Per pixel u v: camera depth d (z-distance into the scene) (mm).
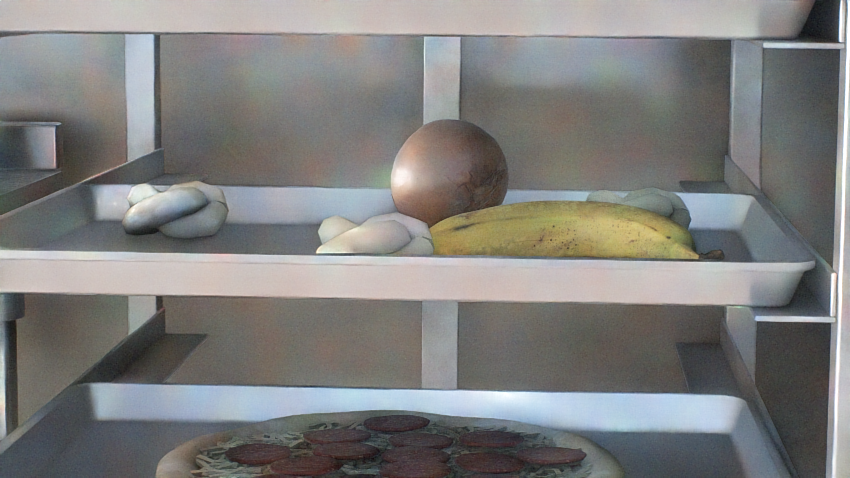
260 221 1350
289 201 1352
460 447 1246
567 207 1164
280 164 1793
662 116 1766
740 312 1662
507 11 1015
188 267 1041
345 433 1274
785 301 1030
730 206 1332
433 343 1695
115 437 1323
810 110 1756
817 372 1786
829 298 1009
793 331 1782
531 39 1764
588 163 1775
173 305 1816
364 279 1037
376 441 1260
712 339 1788
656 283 1027
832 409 1014
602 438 1331
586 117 1770
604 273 1026
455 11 1016
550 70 1767
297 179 1794
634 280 1027
